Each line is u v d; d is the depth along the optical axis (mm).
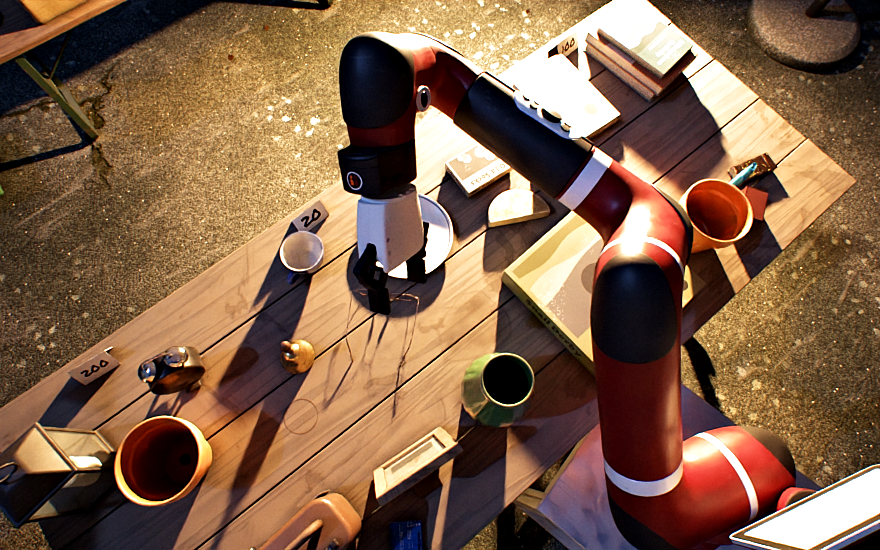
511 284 1099
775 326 1895
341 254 1154
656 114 1298
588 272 1087
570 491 1112
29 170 2019
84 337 1810
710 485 763
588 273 1086
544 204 1171
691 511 747
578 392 1066
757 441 801
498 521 1655
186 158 2055
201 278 1123
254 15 2303
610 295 606
